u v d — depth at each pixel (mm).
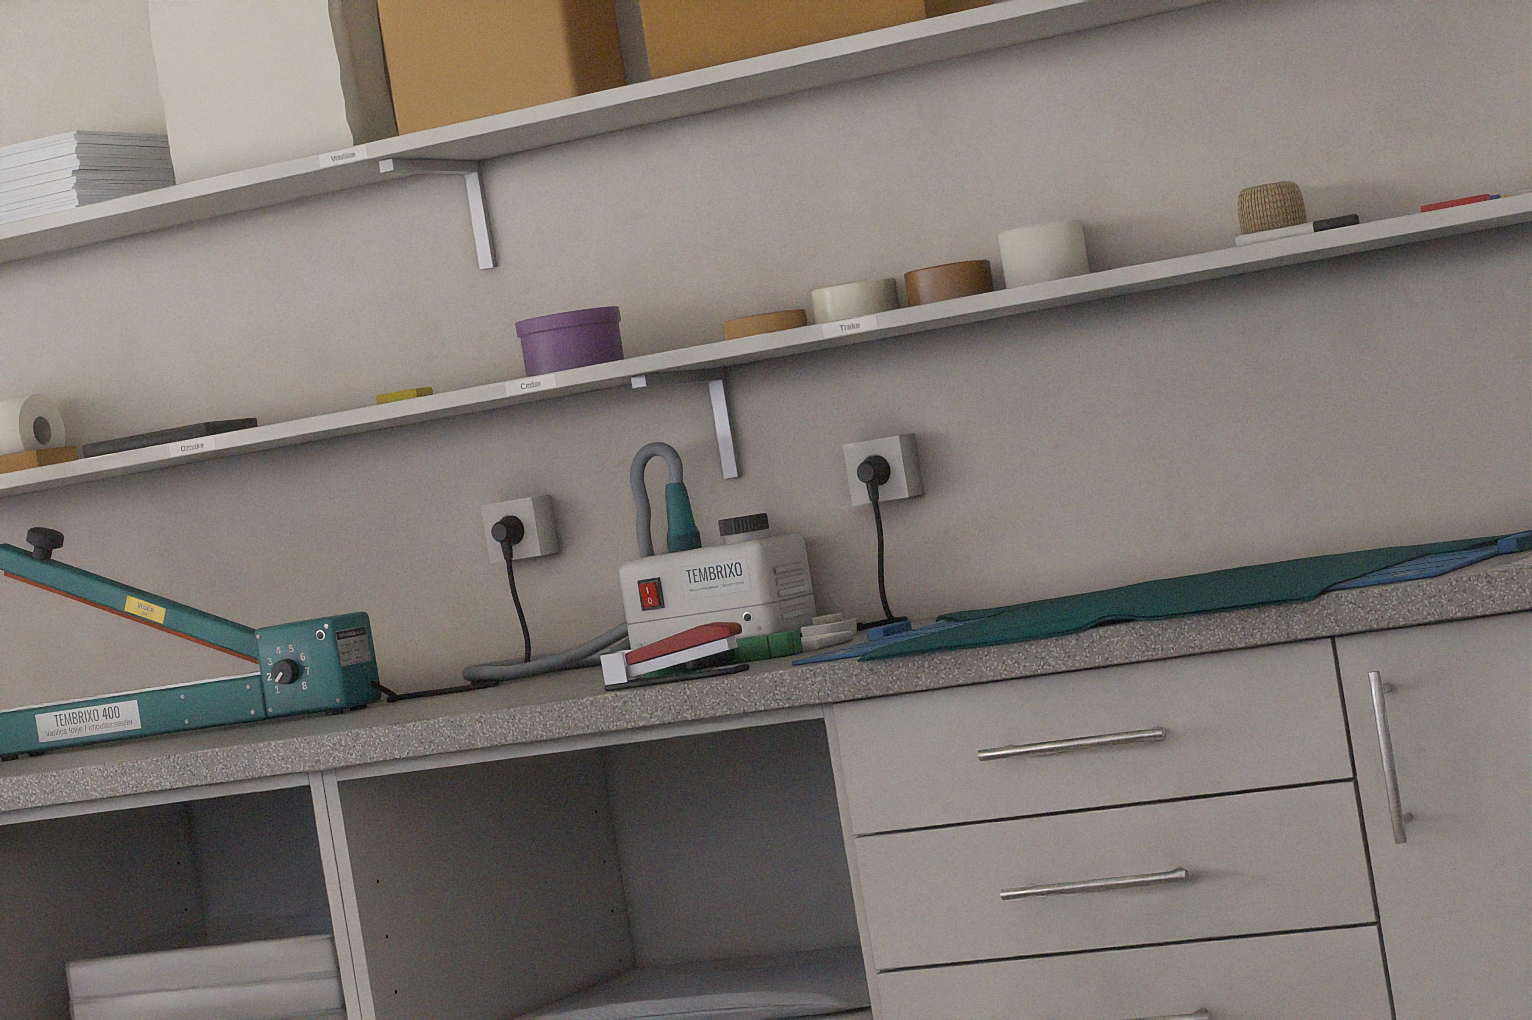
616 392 4611
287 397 4824
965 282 4264
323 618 4426
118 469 4683
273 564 4853
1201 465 4284
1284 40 4202
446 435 4723
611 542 4631
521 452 4677
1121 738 3591
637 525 4553
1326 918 3560
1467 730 3485
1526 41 4082
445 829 4258
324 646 4421
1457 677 3485
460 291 4698
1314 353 4215
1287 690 3559
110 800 4200
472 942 4276
